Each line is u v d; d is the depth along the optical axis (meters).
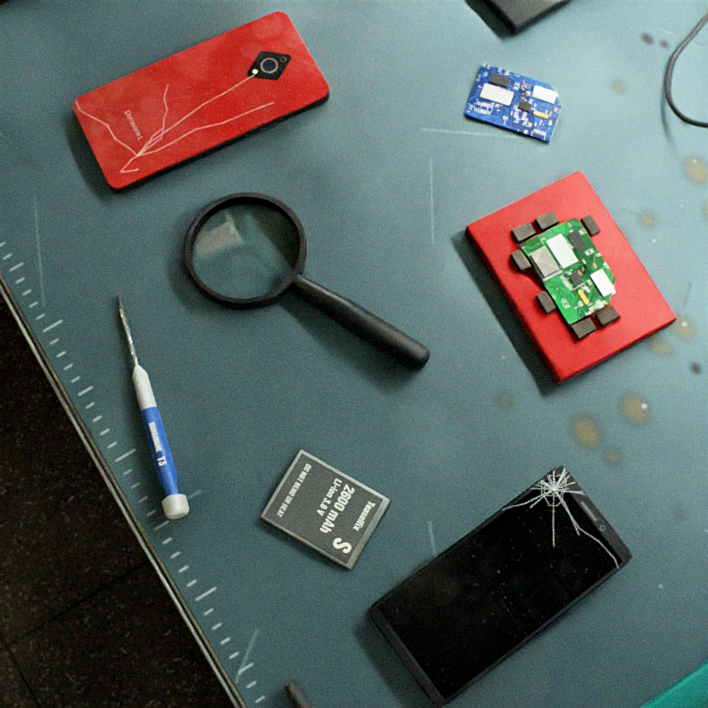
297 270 0.648
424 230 0.669
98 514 1.374
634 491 0.623
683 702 0.575
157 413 0.626
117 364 0.642
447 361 0.645
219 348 0.646
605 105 0.697
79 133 0.687
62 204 0.672
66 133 0.687
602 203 0.664
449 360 0.645
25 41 0.707
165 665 1.320
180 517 0.616
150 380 0.640
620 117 0.695
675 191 0.680
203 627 0.598
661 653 0.596
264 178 0.679
